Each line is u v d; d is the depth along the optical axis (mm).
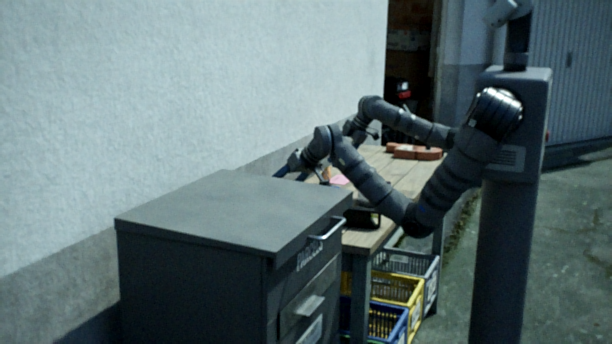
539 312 3204
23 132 1208
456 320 3102
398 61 6223
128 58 1468
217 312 1294
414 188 2421
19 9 1166
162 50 1585
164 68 1602
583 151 6855
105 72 1401
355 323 1908
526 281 1827
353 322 1909
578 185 5522
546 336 2972
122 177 1497
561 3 6583
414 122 2289
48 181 1282
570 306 3275
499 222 1763
